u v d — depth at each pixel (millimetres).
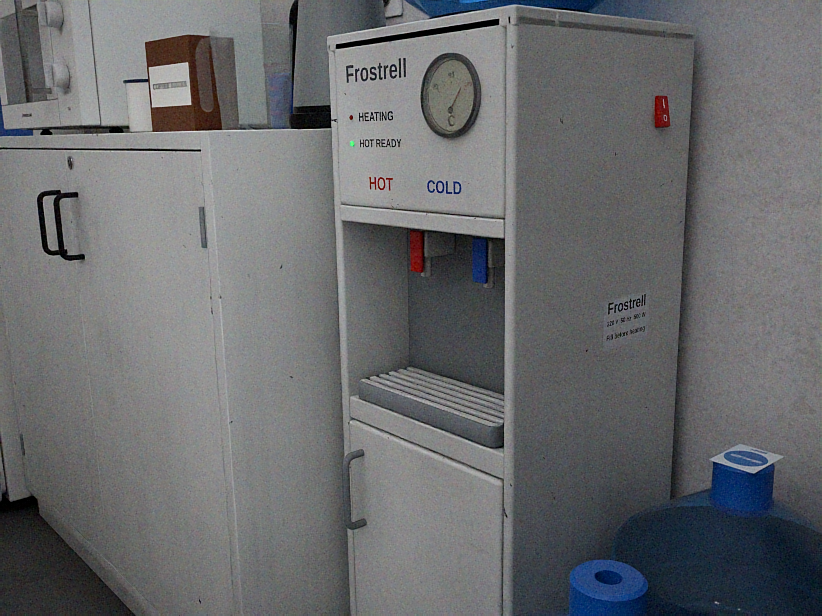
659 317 1024
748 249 1007
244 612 1094
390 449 1043
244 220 1004
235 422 1040
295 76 1221
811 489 994
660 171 977
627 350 990
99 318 1331
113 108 1400
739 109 988
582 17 844
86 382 1431
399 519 1052
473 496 935
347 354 1091
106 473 1425
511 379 862
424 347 1132
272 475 1089
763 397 1022
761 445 1034
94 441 1448
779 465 1020
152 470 1258
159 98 1210
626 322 979
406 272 1136
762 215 987
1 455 1870
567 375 921
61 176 1362
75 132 1908
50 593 1568
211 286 1011
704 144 1029
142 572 1364
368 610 1141
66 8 1346
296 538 1132
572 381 928
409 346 1156
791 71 935
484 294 1027
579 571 667
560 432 928
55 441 1633
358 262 1079
